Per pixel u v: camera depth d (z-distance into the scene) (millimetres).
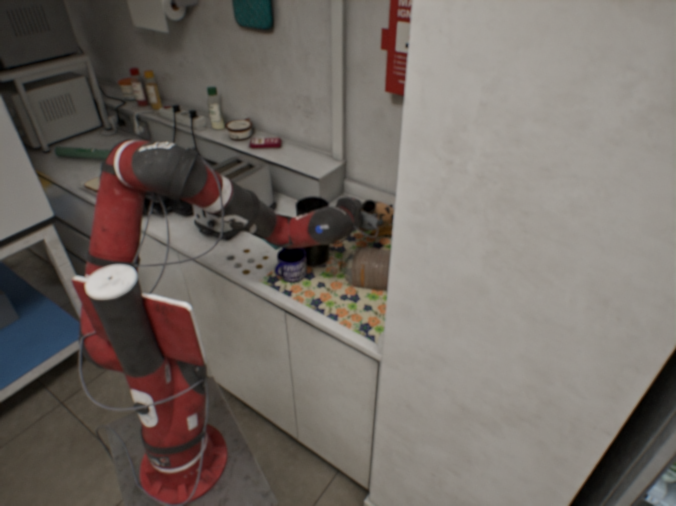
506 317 854
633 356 740
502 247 783
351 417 1455
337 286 1368
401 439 1294
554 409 898
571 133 627
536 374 880
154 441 979
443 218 826
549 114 632
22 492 1741
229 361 1818
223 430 1207
